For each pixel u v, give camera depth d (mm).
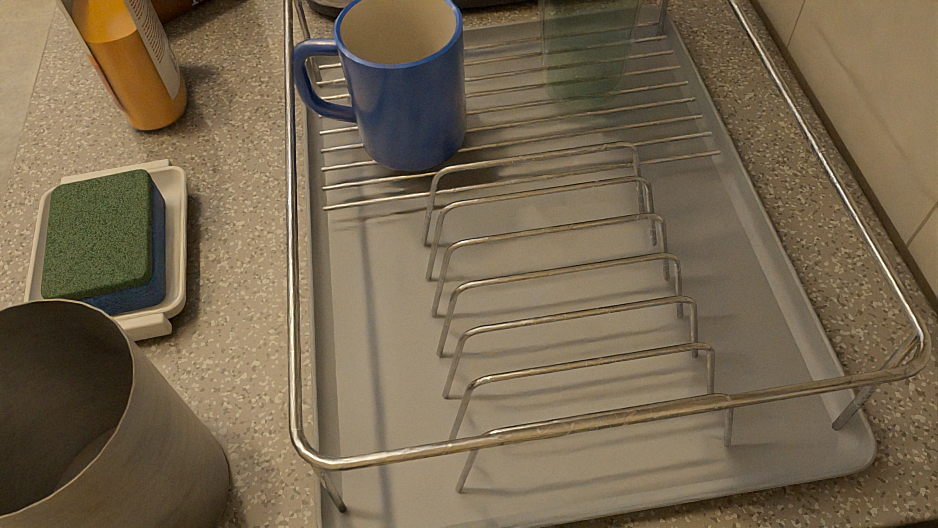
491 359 454
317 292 478
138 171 511
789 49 600
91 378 398
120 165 564
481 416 433
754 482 402
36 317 348
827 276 483
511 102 580
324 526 391
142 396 319
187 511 371
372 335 467
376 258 501
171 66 565
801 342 451
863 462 396
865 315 466
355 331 469
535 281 485
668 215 511
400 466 418
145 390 323
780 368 443
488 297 480
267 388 454
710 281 480
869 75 502
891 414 428
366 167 548
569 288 481
